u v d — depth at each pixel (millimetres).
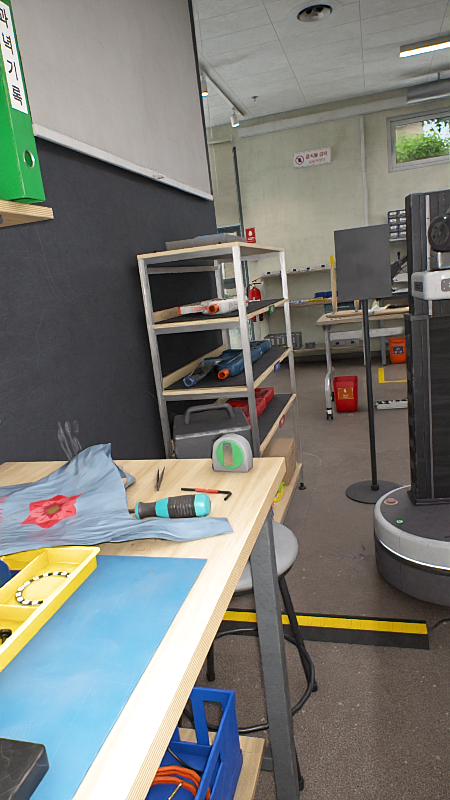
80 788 361
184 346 2220
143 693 439
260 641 1003
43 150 1327
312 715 1342
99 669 470
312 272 6261
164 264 2051
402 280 5942
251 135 6038
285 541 1203
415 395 1795
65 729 409
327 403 3923
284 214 6184
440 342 1745
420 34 4278
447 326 1731
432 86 5207
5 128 816
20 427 1193
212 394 1798
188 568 620
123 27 1761
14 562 676
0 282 1152
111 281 1635
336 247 2369
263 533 946
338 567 1988
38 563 647
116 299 1661
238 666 1541
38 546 658
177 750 1076
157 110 2008
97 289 1551
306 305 5782
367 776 1166
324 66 4721
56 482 905
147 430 1834
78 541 689
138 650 489
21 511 832
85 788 360
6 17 810
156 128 1990
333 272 4057
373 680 1431
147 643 497
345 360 6319
